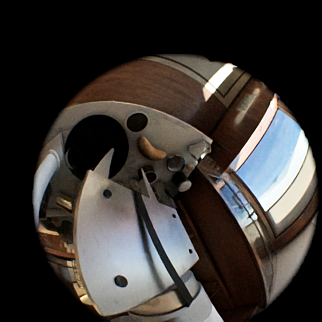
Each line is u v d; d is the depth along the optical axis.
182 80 0.453
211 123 1.154
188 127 0.330
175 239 0.086
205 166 0.695
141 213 0.063
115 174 0.346
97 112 0.127
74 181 0.252
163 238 0.072
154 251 0.054
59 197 0.191
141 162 0.390
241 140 0.884
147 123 0.218
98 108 0.116
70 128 0.088
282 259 0.296
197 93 0.661
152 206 0.089
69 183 0.235
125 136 0.249
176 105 0.789
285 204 0.584
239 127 0.848
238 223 0.365
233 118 0.872
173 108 0.818
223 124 1.045
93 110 0.109
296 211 0.395
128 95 0.465
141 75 0.265
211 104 0.840
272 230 0.703
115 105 0.145
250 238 0.333
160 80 0.410
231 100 0.749
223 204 0.437
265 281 0.152
